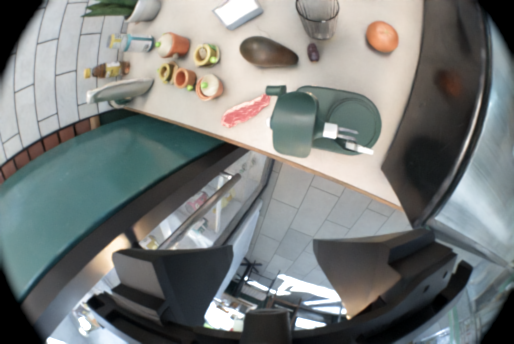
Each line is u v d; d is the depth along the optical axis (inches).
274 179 59.50
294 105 6.68
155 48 14.09
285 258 78.58
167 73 13.64
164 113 18.03
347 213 54.20
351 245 2.36
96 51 11.21
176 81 13.65
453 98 3.34
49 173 6.83
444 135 4.21
